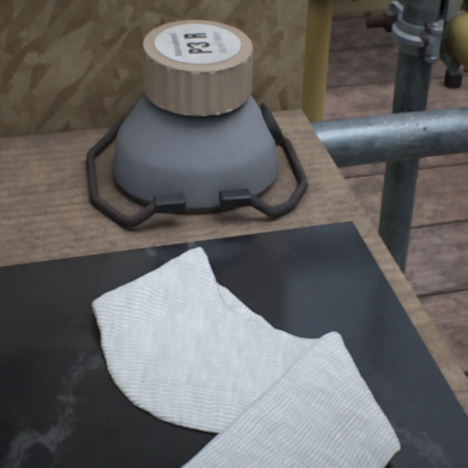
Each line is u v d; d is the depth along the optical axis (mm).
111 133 787
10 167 752
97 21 770
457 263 2179
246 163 709
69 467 508
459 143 1147
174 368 562
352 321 614
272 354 574
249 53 698
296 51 829
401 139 1124
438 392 565
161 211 683
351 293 637
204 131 697
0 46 757
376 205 2359
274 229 699
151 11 778
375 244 689
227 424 532
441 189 2432
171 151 697
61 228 688
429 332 613
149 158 701
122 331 583
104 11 768
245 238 683
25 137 790
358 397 533
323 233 692
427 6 1208
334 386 541
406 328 611
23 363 570
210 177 699
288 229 694
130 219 684
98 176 746
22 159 762
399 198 1330
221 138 700
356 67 2990
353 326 610
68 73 782
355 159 1119
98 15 768
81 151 776
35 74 775
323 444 518
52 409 541
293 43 825
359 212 722
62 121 799
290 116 839
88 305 616
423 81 1255
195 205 704
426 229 2284
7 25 752
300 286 641
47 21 759
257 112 729
